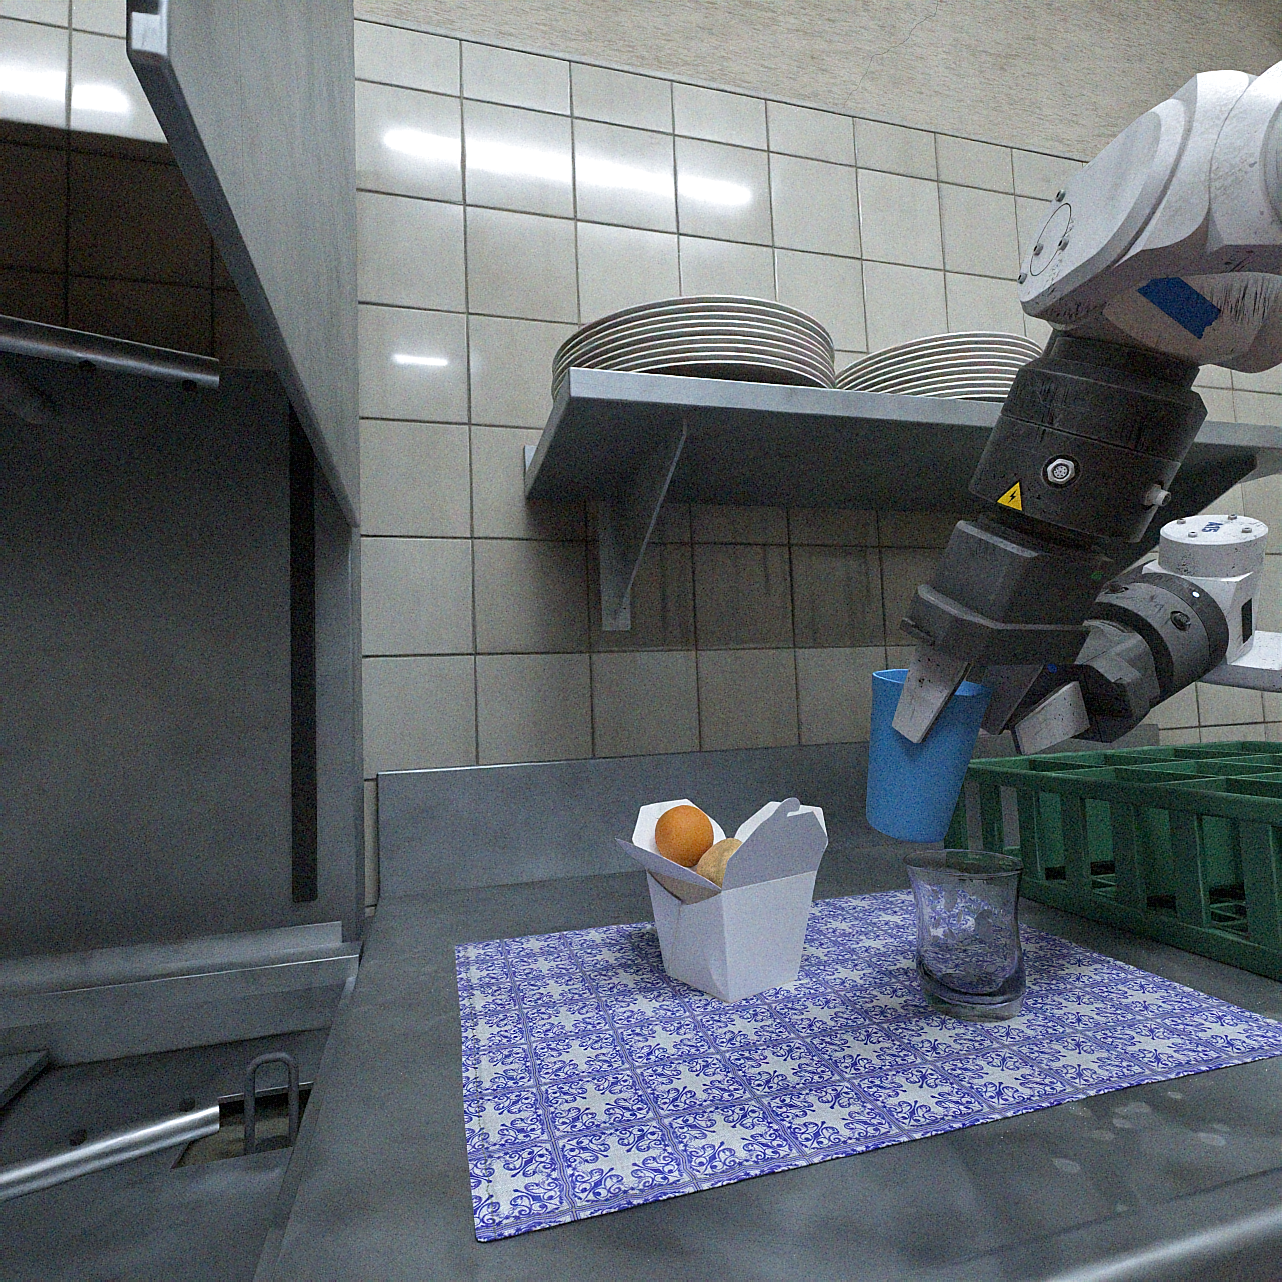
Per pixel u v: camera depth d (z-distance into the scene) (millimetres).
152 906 734
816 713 1084
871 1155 363
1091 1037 471
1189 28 1414
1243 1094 403
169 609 758
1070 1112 393
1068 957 608
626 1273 295
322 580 799
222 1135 638
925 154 1213
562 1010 542
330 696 793
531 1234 318
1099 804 808
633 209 1067
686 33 1122
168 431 770
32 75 873
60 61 882
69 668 731
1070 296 333
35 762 717
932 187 1212
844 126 1175
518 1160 368
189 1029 735
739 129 1123
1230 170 261
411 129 989
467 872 917
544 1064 463
